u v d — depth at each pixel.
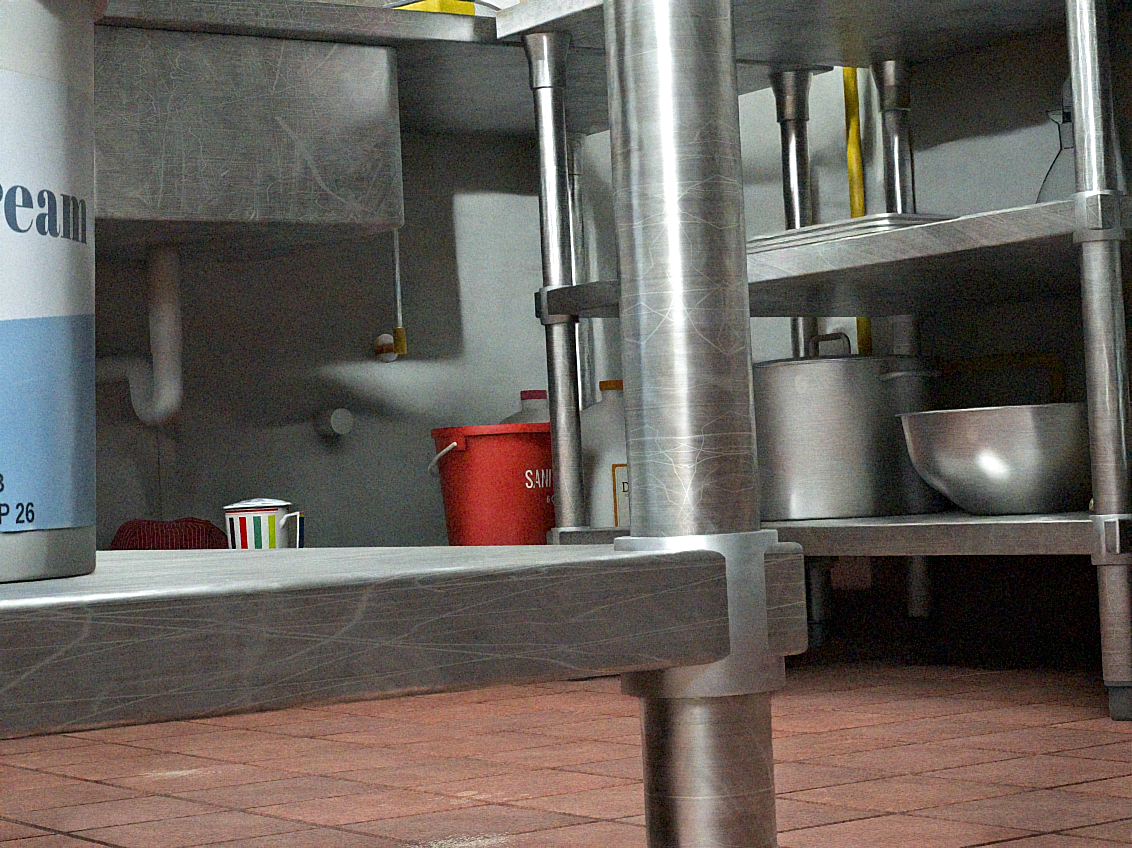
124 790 2.166
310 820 1.902
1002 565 3.405
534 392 3.768
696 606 0.706
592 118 3.864
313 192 3.067
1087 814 1.723
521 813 1.882
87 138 0.767
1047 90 3.316
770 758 0.730
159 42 2.954
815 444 2.954
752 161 3.865
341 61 3.100
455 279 3.965
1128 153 3.196
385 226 3.142
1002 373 3.405
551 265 3.114
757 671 0.716
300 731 2.628
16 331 0.717
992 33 3.281
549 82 3.114
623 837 1.726
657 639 0.697
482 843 1.732
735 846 0.716
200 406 3.688
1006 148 3.386
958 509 3.171
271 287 3.769
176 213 2.955
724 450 0.720
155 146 2.944
